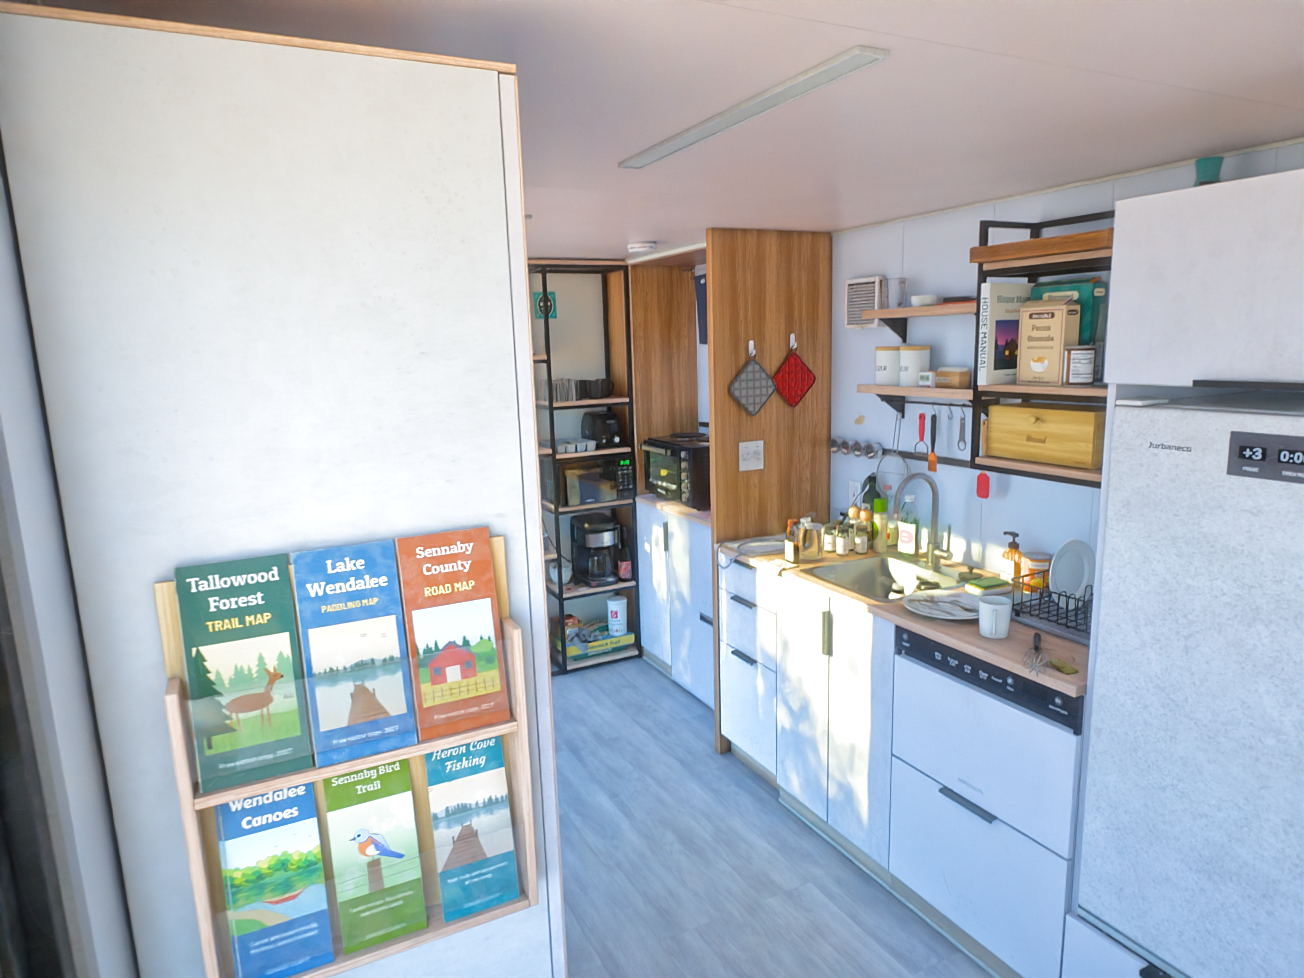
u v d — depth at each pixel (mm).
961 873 2282
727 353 3189
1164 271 1611
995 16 1090
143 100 756
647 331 4250
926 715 2338
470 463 946
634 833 2931
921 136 1748
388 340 885
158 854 857
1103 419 2204
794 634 2880
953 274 2803
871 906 2518
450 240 899
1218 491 1559
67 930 699
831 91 1405
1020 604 2430
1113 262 1702
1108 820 1845
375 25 1055
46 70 721
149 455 800
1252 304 1479
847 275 3280
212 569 830
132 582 809
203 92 776
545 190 2231
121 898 845
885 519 3049
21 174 724
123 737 826
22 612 654
